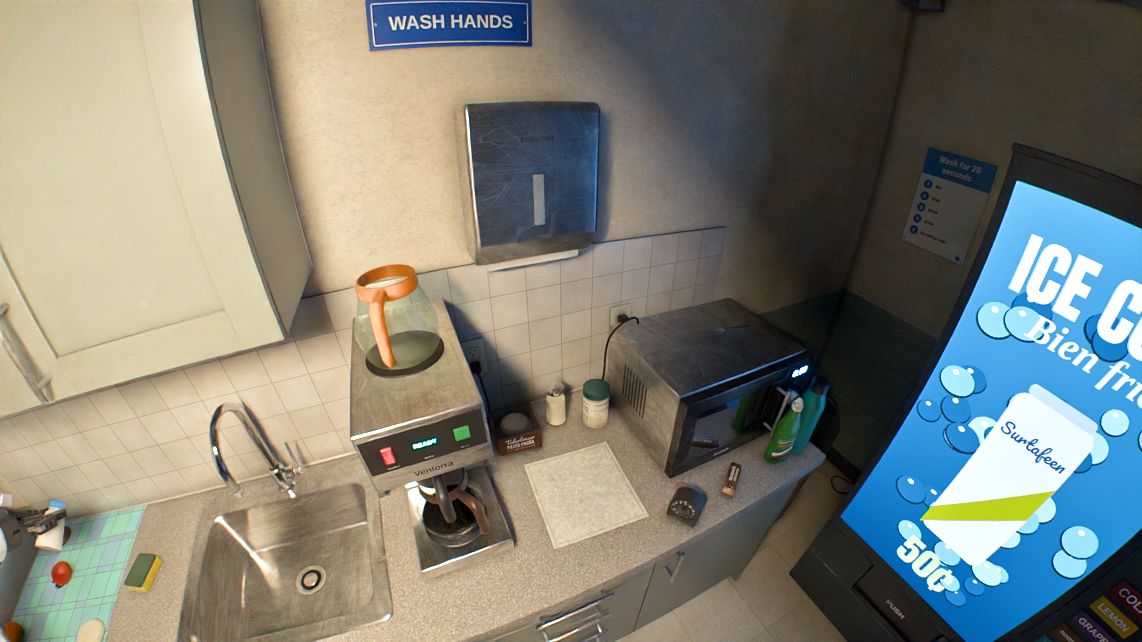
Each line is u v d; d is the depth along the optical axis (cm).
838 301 190.3
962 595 83.1
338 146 69.6
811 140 125.8
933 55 115.2
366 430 53.7
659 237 116.7
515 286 103.8
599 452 109.9
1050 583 59.9
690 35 89.0
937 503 91.0
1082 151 79.0
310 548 94.6
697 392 90.9
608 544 86.4
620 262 115.0
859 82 122.1
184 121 33.9
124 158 32.1
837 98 121.3
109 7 23.0
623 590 98.1
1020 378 67.9
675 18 85.0
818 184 138.8
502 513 92.6
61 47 21.6
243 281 46.5
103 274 36.0
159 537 72.3
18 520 38.4
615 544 86.4
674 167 107.7
